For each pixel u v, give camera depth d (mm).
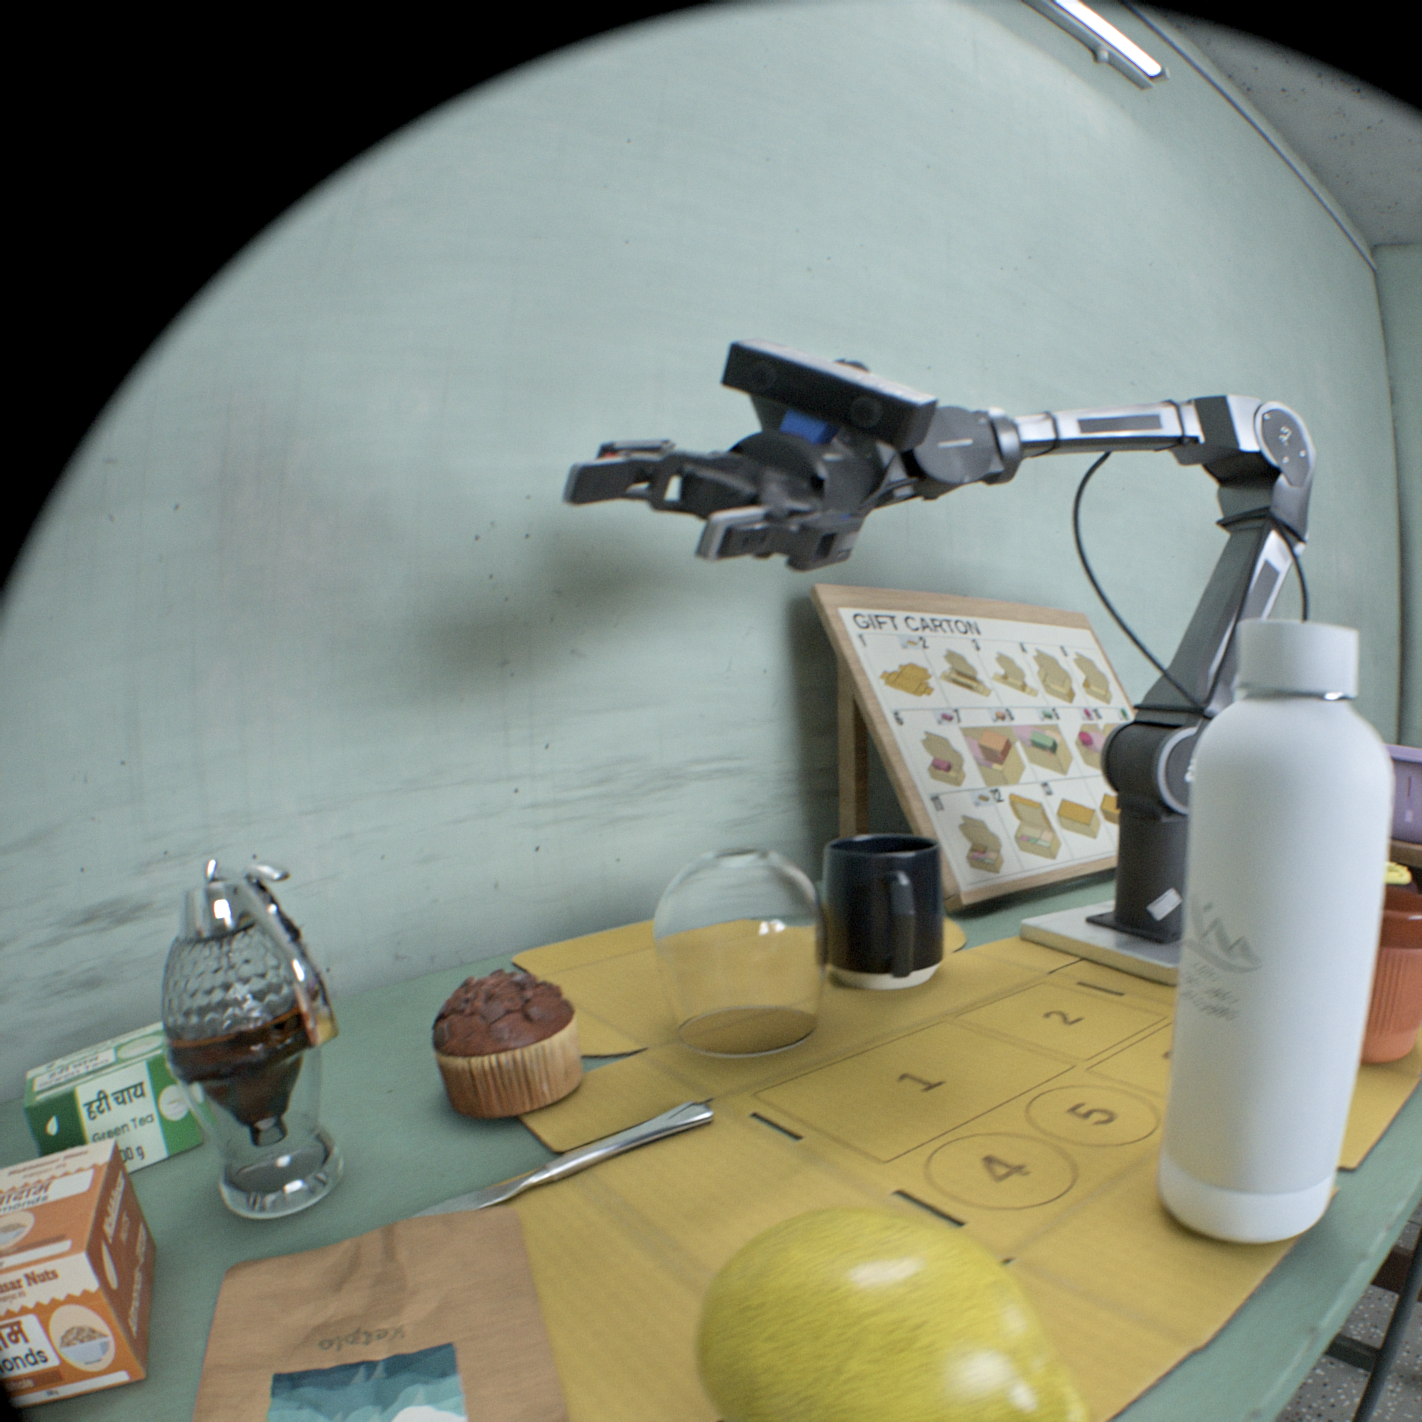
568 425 607
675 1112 406
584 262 550
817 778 908
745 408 722
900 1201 351
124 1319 198
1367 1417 998
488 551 598
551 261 529
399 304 454
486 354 529
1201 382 1270
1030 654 972
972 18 687
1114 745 654
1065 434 517
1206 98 1111
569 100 450
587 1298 283
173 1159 340
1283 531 558
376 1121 402
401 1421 215
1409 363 1973
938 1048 496
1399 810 986
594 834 742
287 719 517
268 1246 289
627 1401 238
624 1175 363
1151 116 1008
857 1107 428
